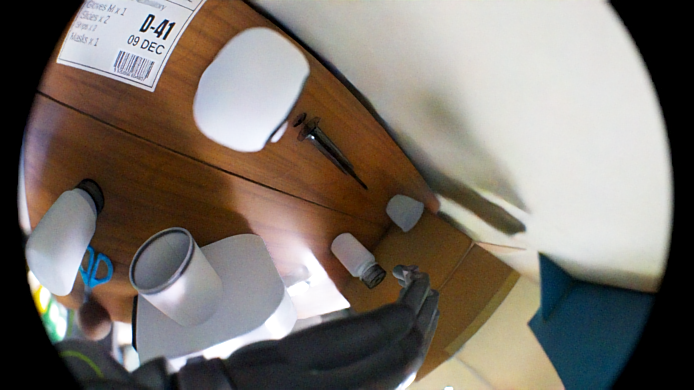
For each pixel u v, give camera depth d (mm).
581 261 134
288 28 142
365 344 74
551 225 162
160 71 84
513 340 804
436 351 274
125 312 119
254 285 154
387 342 78
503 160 152
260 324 124
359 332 78
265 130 87
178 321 96
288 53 73
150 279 100
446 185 414
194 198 160
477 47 67
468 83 100
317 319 1175
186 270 98
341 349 70
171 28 68
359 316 89
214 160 159
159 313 102
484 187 255
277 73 73
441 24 68
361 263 297
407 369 77
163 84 92
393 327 82
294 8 106
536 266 424
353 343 73
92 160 63
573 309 140
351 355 70
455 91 118
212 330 108
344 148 257
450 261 343
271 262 180
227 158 167
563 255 185
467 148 190
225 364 55
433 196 570
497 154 152
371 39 115
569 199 97
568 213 110
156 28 58
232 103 68
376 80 177
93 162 64
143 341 70
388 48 116
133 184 106
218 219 189
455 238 352
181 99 111
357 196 327
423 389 1060
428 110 173
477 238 1020
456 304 297
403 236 429
